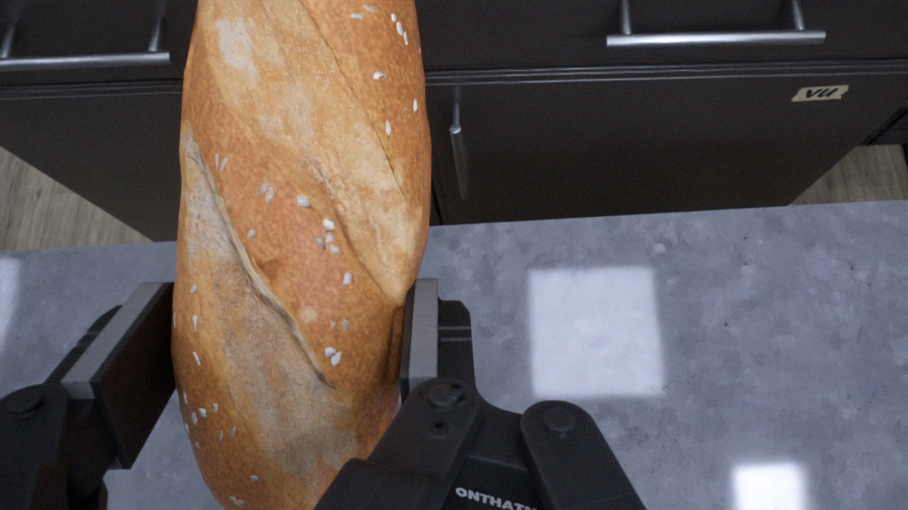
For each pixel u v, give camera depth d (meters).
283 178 0.116
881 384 0.414
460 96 0.603
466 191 0.723
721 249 0.450
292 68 0.118
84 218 1.345
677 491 0.403
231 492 0.129
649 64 0.562
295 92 0.119
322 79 0.118
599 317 0.441
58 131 0.675
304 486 0.129
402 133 0.125
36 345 0.462
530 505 0.099
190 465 0.428
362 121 0.119
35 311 0.470
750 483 0.401
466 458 0.099
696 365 0.426
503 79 0.579
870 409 0.410
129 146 0.707
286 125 0.119
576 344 0.436
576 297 0.446
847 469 0.400
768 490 0.399
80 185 0.812
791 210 0.456
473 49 0.533
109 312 0.134
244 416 0.122
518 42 0.523
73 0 0.477
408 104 0.126
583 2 0.476
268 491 0.127
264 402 0.123
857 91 0.586
